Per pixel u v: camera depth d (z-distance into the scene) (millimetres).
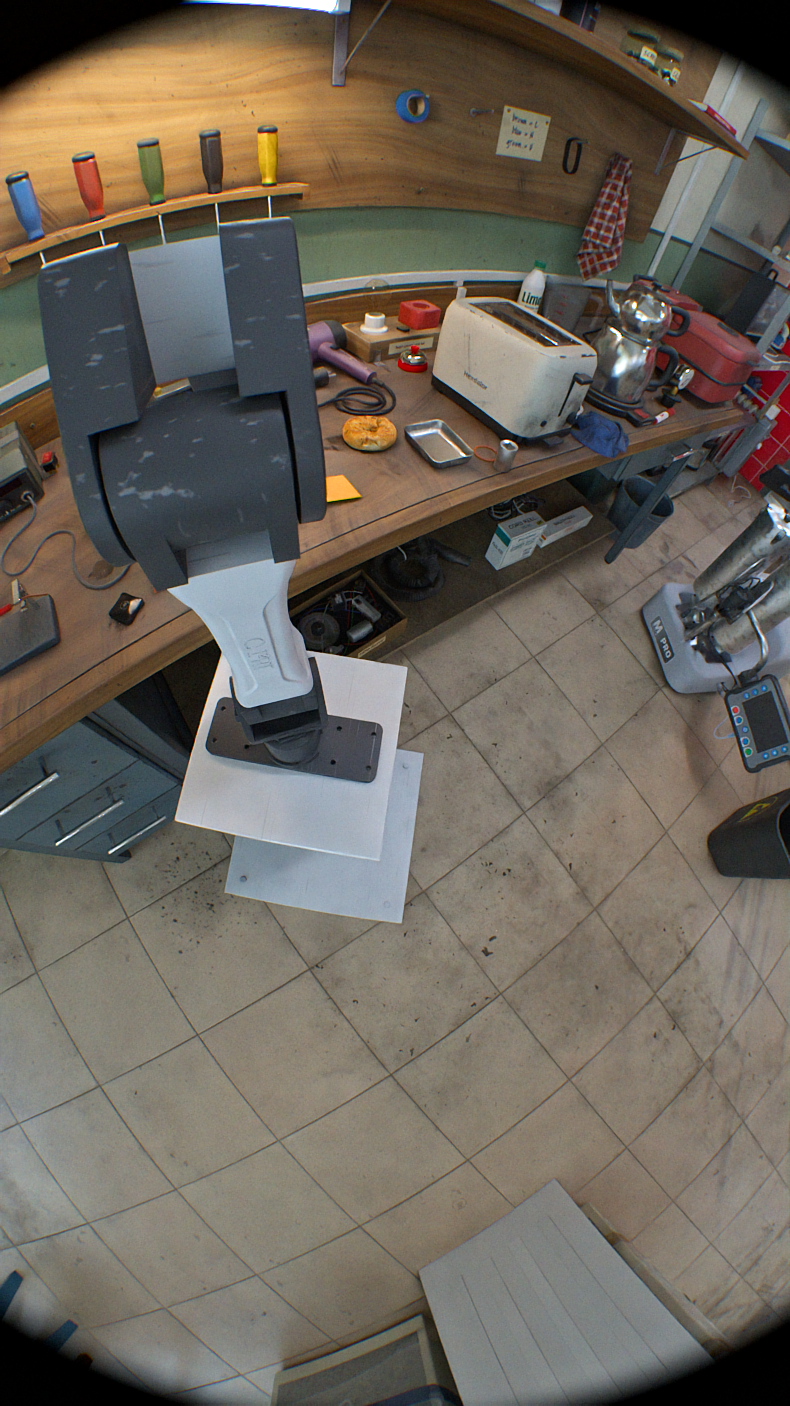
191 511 139
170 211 377
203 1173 813
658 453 981
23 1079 823
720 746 1523
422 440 665
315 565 547
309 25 207
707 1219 784
